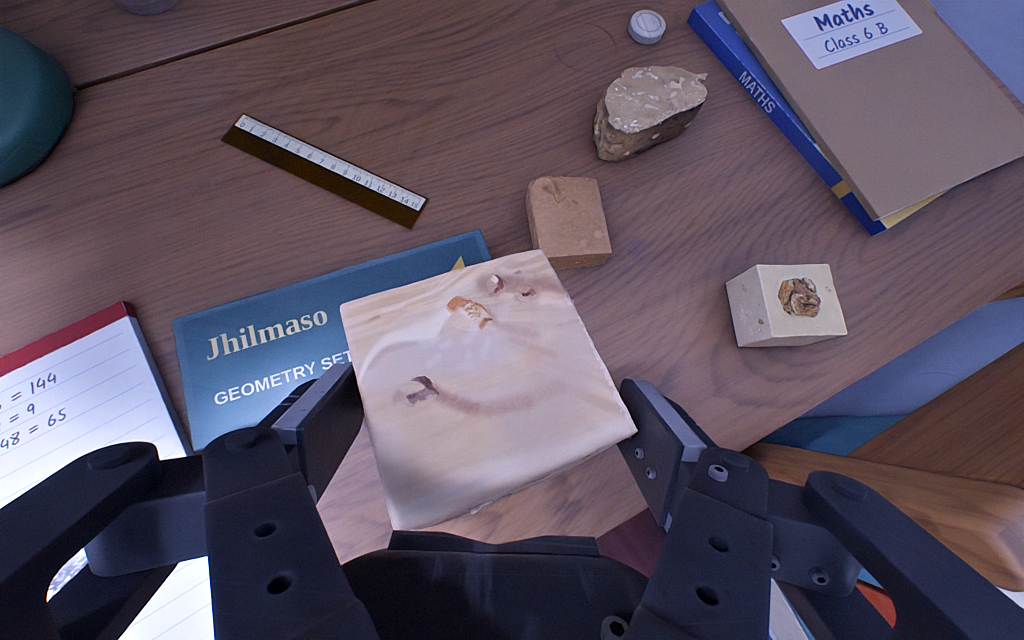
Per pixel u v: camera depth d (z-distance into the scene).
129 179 0.279
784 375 0.271
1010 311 0.456
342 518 0.232
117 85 0.298
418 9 0.334
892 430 0.227
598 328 0.272
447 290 0.118
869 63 0.324
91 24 0.310
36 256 0.261
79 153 0.281
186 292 0.261
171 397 0.243
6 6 0.310
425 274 0.251
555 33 0.337
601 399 0.107
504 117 0.311
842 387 0.271
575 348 0.112
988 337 0.485
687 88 0.287
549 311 0.116
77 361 0.239
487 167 0.299
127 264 0.263
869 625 0.068
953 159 0.304
